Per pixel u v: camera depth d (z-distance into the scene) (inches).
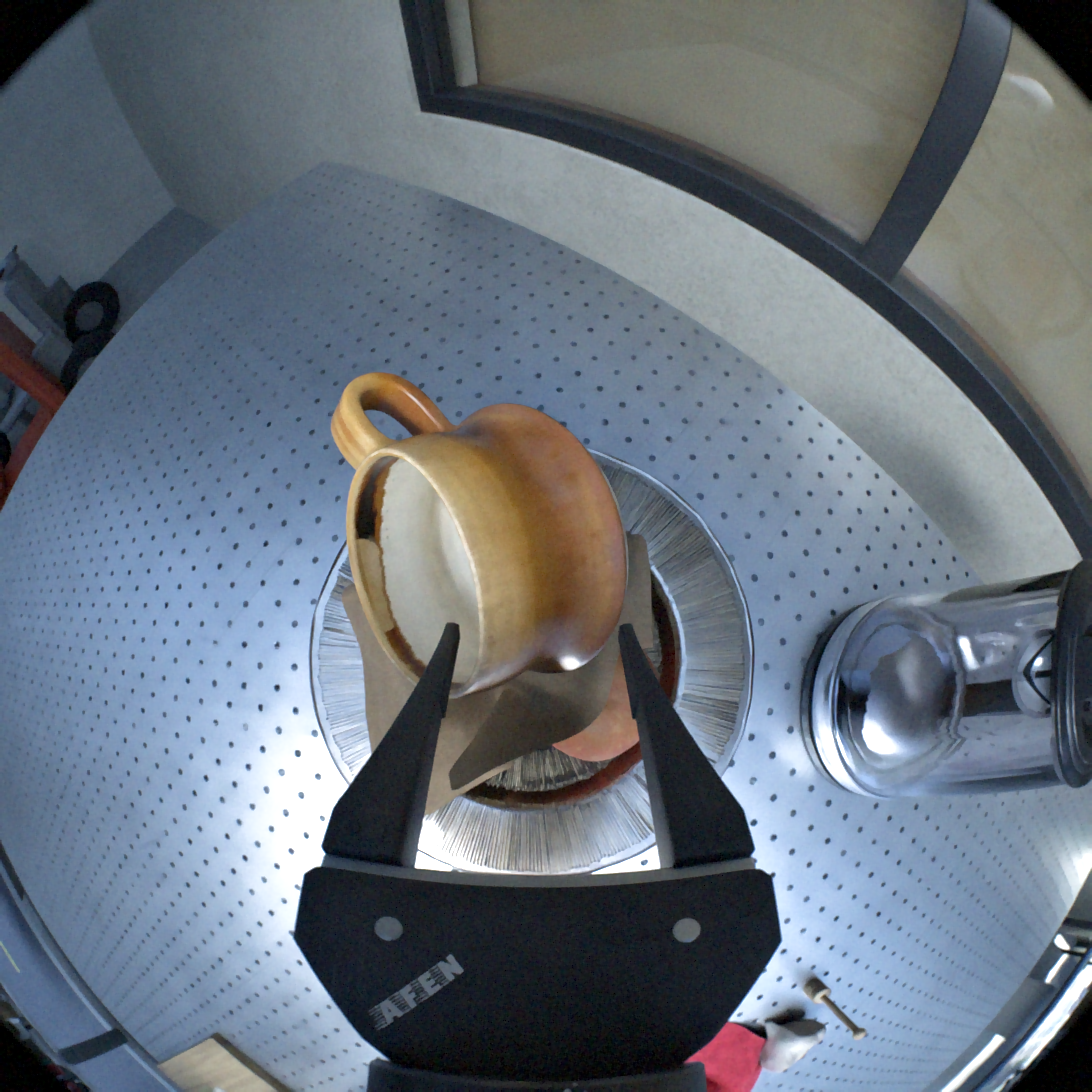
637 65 16.12
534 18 15.22
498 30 17.12
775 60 11.18
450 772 9.44
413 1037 1.99
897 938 10.10
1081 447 12.77
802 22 7.82
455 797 11.28
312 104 24.50
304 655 14.01
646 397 16.11
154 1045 7.30
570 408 16.04
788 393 16.13
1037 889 8.85
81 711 13.31
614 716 10.44
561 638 6.79
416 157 26.13
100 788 12.39
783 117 14.28
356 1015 2.10
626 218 21.42
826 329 18.49
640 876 3.56
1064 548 13.13
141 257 77.50
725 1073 8.38
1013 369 14.81
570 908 3.10
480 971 2.58
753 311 21.09
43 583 14.99
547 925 2.96
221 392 17.04
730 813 3.92
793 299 18.59
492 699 12.36
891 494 14.95
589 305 17.36
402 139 24.86
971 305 14.74
